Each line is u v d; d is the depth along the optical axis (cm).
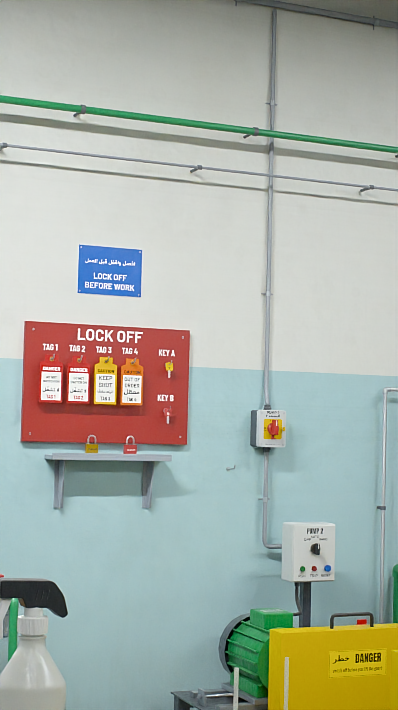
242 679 377.7
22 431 382.2
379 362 435.8
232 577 409.9
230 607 409.1
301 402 422.9
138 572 397.1
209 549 407.1
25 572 382.6
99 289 395.9
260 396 416.9
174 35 410.5
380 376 435.7
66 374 388.6
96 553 391.8
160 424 400.2
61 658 385.8
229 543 410.0
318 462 424.5
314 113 430.0
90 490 392.0
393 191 441.3
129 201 401.6
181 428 403.0
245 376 415.1
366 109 438.4
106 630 392.0
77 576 389.0
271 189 419.9
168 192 407.1
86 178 396.2
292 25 428.2
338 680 364.6
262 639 369.6
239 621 387.7
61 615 148.1
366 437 432.3
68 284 392.2
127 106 402.8
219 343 411.9
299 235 425.5
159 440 399.8
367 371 433.7
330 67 433.4
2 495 380.8
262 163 421.2
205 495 407.4
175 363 403.2
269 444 409.7
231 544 410.3
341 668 365.1
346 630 366.3
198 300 409.6
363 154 437.1
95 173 397.5
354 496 429.4
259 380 417.1
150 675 397.1
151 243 404.0
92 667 389.6
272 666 362.4
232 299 414.5
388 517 434.4
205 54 414.7
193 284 409.1
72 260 393.1
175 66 410.2
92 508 392.0
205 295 410.7
